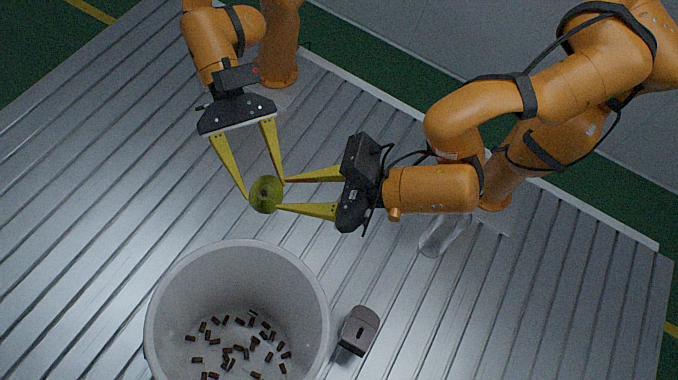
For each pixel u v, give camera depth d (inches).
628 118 94.06
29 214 41.91
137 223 43.29
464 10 93.37
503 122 101.40
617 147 99.84
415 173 29.82
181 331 37.41
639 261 51.34
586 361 45.11
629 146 98.40
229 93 34.37
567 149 37.15
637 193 98.85
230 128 35.16
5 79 84.60
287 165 49.01
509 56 96.08
